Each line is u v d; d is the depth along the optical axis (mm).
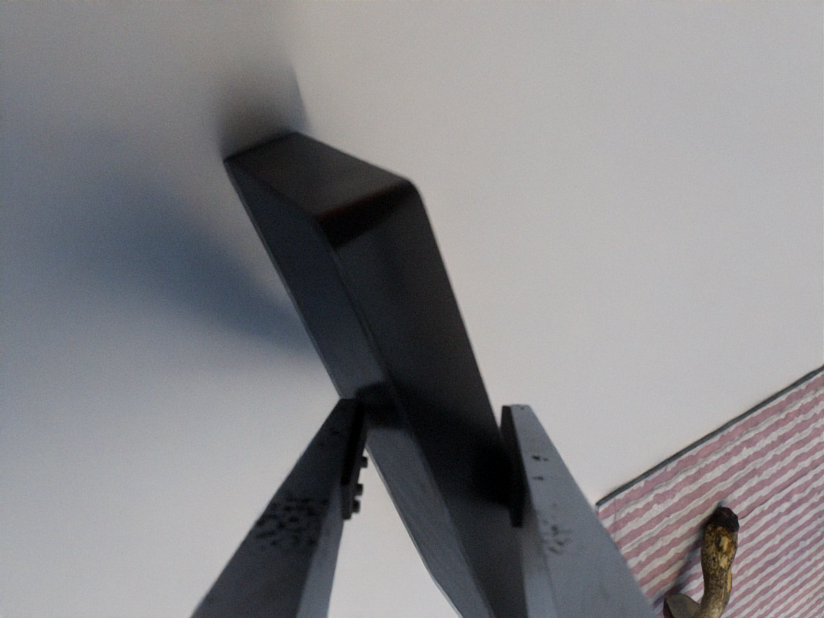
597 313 220
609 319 225
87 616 167
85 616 167
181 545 173
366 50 149
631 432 255
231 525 179
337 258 96
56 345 140
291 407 174
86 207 133
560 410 229
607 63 184
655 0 185
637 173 206
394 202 99
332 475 125
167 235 143
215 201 145
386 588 219
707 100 209
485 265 189
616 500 263
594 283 214
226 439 168
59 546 156
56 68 122
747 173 232
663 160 209
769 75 219
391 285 103
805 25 219
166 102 133
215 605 92
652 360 245
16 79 120
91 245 136
